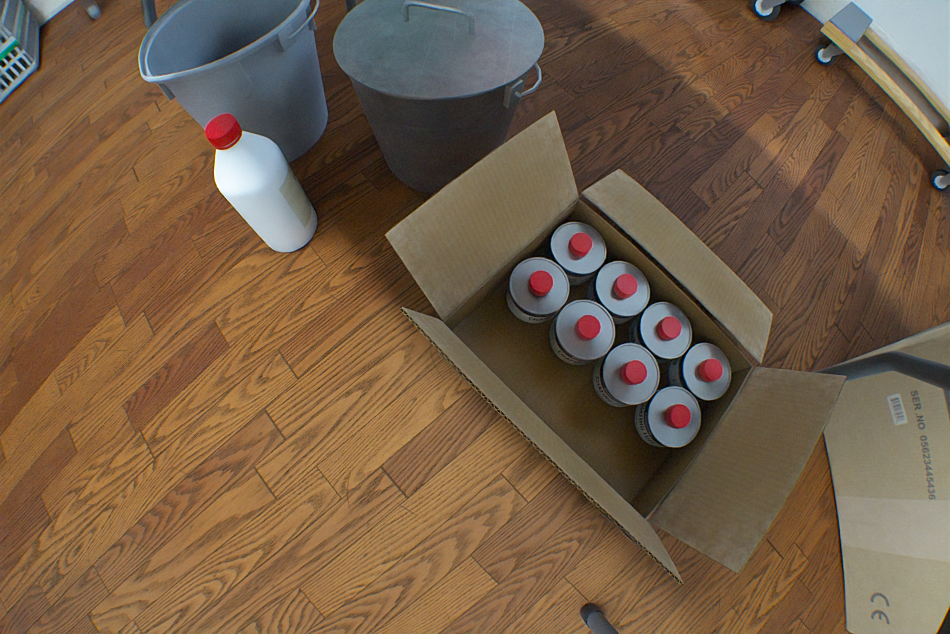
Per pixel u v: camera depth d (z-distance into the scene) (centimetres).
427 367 55.8
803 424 37.7
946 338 32.5
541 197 51.7
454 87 40.6
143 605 40.5
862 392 47.1
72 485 44.6
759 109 79.2
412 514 49.5
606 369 52.0
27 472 43.5
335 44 42.3
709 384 52.2
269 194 46.1
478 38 43.2
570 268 56.1
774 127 77.7
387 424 53.0
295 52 47.3
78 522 42.8
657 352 53.2
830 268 66.5
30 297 53.3
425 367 55.8
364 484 50.3
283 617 43.3
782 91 83.2
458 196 43.8
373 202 63.3
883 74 77.2
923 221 75.7
